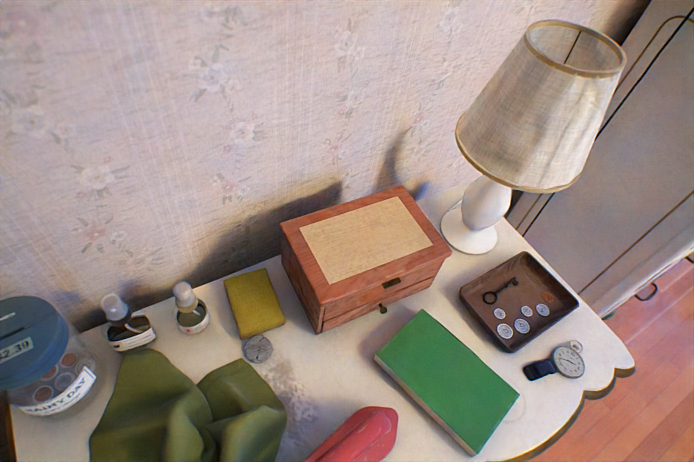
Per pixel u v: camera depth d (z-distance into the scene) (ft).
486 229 2.563
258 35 1.531
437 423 1.924
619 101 3.169
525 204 4.273
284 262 2.256
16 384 1.444
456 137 2.044
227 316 2.134
